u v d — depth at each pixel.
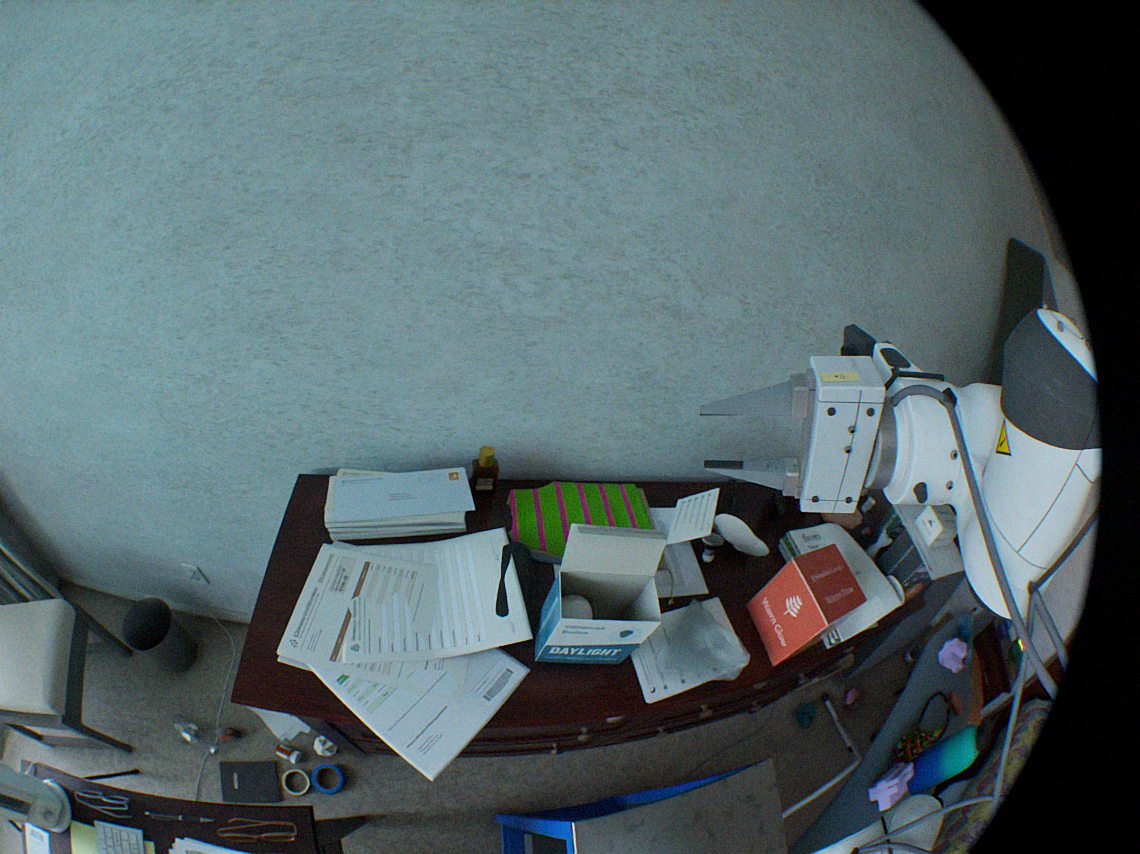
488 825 0.922
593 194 0.481
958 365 0.509
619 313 0.605
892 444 0.146
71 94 0.282
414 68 0.369
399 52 0.351
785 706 1.069
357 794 0.993
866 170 0.318
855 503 0.195
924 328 0.485
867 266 0.448
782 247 0.479
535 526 0.733
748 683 0.479
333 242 0.542
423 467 0.846
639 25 0.286
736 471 0.262
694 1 0.228
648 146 0.418
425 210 0.512
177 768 0.951
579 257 0.549
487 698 0.505
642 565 0.482
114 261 0.523
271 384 0.713
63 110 0.298
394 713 0.487
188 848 0.356
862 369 0.156
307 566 0.666
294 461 0.843
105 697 1.079
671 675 0.510
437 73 0.374
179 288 0.575
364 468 0.851
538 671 0.536
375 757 1.096
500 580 0.617
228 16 0.275
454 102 0.403
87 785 0.379
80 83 0.274
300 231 0.528
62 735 0.887
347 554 0.684
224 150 0.429
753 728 1.039
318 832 0.511
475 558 0.663
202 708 1.148
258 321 0.627
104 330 0.613
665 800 0.398
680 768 0.991
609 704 0.489
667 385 0.692
